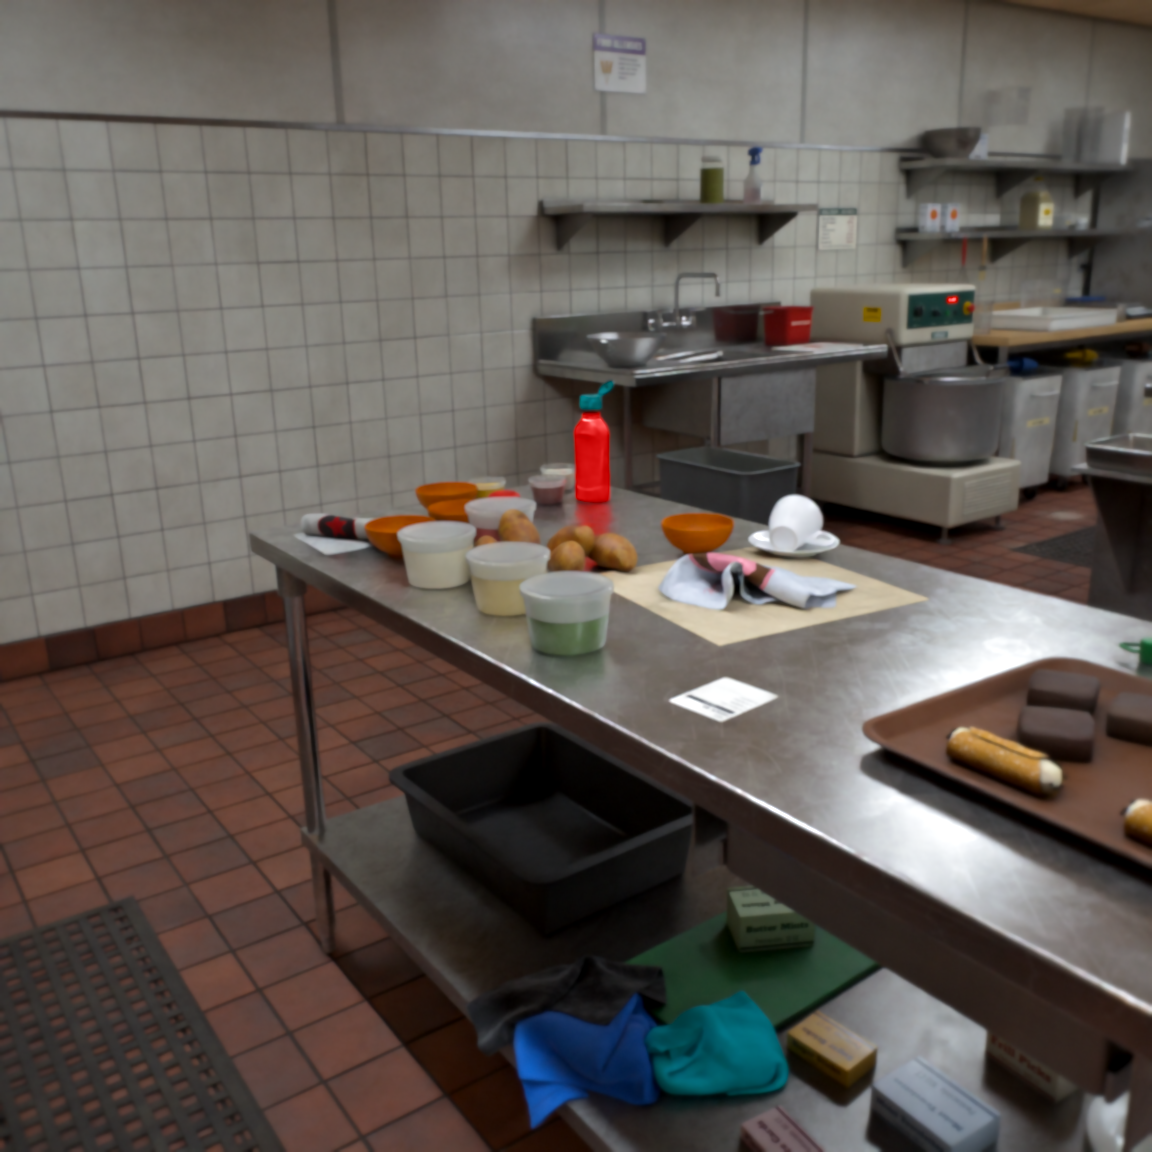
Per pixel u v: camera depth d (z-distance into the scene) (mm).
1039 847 922
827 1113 1468
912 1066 1490
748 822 1026
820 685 1271
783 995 1682
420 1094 1905
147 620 4081
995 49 6113
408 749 3231
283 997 2164
